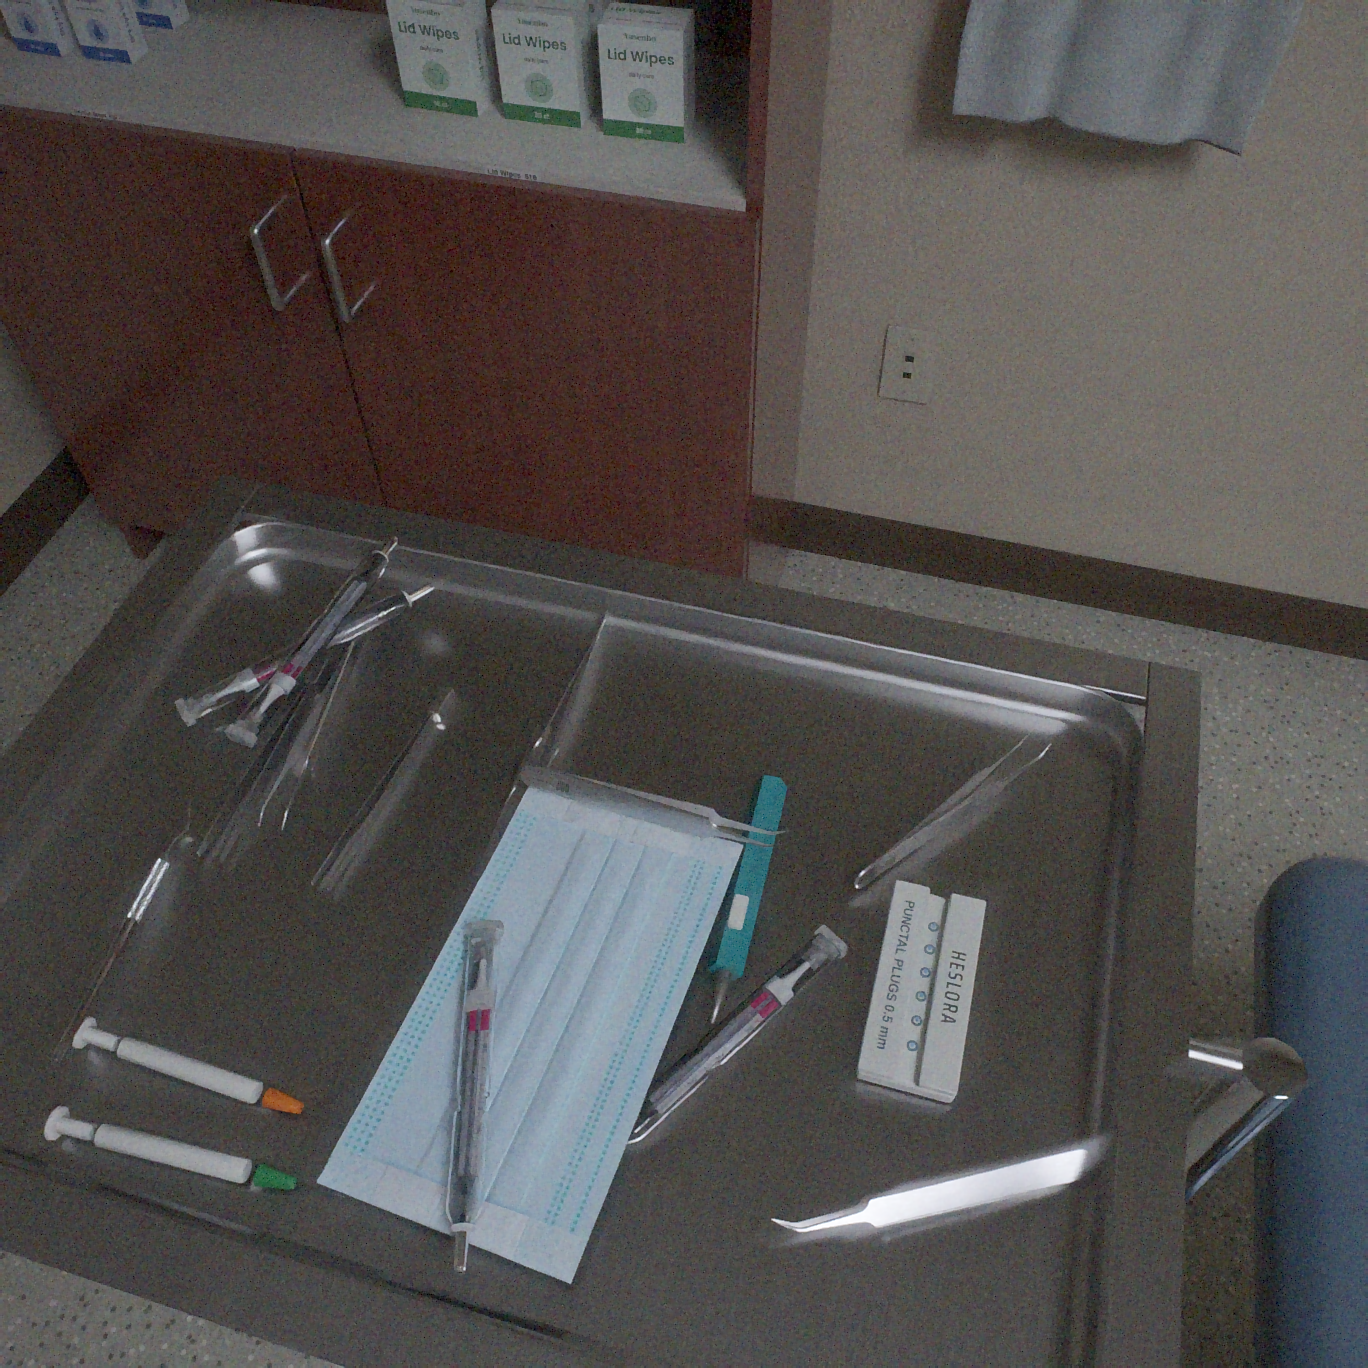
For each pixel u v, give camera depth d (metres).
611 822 0.505
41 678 1.790
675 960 0.466
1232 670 1.778
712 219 1.181
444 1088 0.441
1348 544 1.646
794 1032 0.458
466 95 1.268
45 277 1.495
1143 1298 0.384
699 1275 0.406
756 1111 0.440
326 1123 0.438
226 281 1.418
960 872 0.500
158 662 0.570
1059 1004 0.464
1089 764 0.533
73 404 1.665
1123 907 0.477
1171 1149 0.413
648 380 1.354
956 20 1.286
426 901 0.494
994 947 0.479
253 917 0.490
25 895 0.498
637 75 1.202
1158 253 1.415
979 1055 0.452
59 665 1.806
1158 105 1.219
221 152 1.282
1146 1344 0.376
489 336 1.370
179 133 1.291
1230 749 1.690
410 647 0.579
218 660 0.575
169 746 0.544
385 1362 0.375
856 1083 0.446
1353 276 1.373
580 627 0.586
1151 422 1.588
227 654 0.578
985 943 0.480
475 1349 0.377
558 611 0.592
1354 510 1.603
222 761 0.539
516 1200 0.413
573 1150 0.423
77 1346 1.240
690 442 1.406
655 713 0.553
